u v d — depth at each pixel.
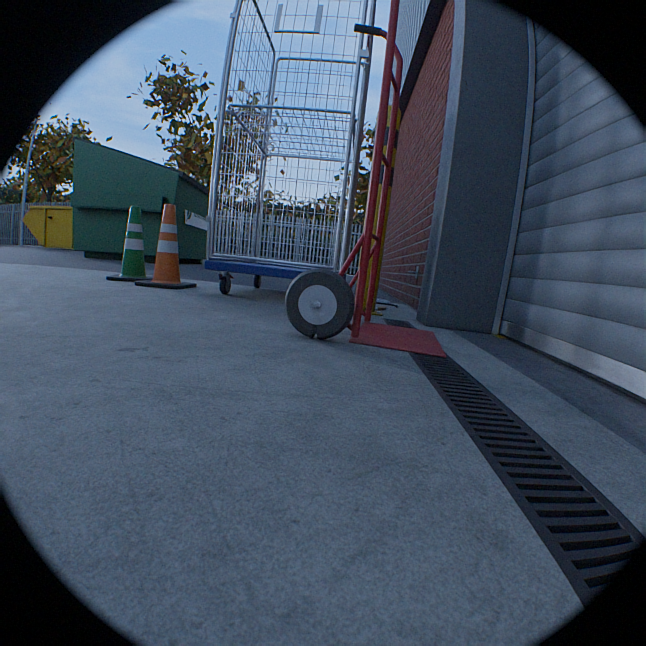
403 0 3.998
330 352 0.786
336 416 0.450
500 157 1.256
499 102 1.210
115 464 0.286
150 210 4.191
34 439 0.293
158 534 0.218
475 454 0.387
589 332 0.852
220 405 0.441
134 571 0.184
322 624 0.171
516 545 0.244
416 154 2.646
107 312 0.939
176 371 0.544
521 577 0.211
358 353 0.808
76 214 4.241
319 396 0.512
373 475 0.327
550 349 1.028
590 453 0.407
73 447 0.297
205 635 0.153
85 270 2.322
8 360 0.472
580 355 0.880
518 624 0.172
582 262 0.906
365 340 0.943
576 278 0.929
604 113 0.787
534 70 1.170
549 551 0.237
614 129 0.753
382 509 0.278
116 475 0.271
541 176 1.155
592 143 0.860
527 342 1.173
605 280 0.805
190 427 0.374
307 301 0.881
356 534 0.247
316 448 0.365
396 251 3.199
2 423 0.302
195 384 0.501
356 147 1.442
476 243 1.331
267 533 0.237
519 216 1.301
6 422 0.307
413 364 0.766
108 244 4.374
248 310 1.275
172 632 0.150
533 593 0.196
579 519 0.276
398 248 3.096
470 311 1.389
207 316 1.057
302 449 0.360
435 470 0.346
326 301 0.870
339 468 0.333
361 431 0.416
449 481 0.328
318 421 0.429
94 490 0.247
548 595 0.193
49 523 0.200
